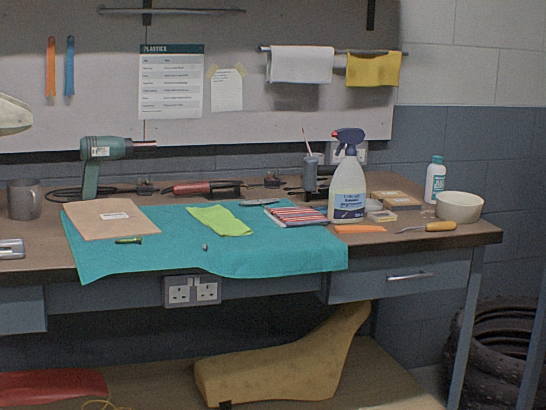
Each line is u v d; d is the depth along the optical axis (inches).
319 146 104.36
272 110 98.92
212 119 96.42
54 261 68.70
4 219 79.11
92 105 90.45
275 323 110.17
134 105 92.32
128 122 92.68
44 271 67.01
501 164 116.50
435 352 122.95
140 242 73.80
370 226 82.91
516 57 111.81
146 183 91.18
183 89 93.84
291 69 94.66
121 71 90.50
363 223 84.55
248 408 93.23
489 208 118.13
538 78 114.46
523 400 89.37
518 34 110.77
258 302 108.13
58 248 71.97
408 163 110.22
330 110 101.83
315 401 95.63
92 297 72.03
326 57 95.83
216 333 107.22
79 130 90.76
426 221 86.37
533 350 87.55
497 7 108.07
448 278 84.43
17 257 68.32
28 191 78.24
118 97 91.31
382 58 99.57
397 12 101.07
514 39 110.75
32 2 84.17
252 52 95.66
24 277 66.48
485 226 85.61
